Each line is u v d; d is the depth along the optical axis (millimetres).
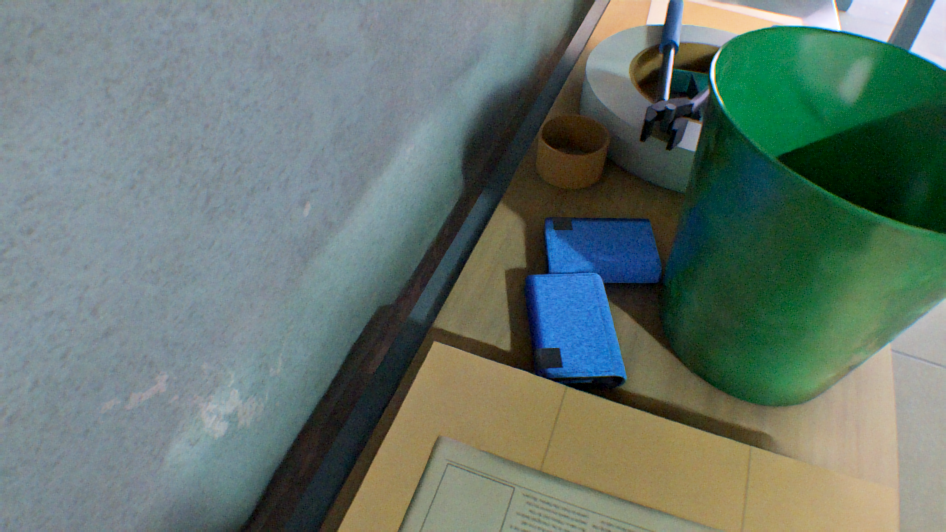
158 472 296
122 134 217
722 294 384
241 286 325
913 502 556
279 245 350
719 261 372
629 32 754
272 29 284
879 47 388
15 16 160
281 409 413
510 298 524
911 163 406
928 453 593
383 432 437
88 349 230
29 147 180
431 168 559
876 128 420
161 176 244
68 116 191
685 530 328
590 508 338
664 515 334
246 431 374
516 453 362
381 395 471
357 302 486
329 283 427
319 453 503
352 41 358
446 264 568
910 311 316
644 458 359
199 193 271
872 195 445
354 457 435
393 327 591
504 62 687
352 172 411
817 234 292
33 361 204
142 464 282
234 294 321
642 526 330
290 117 322
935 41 1305
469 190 706
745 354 403
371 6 366
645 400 455
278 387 400
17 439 204
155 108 229
